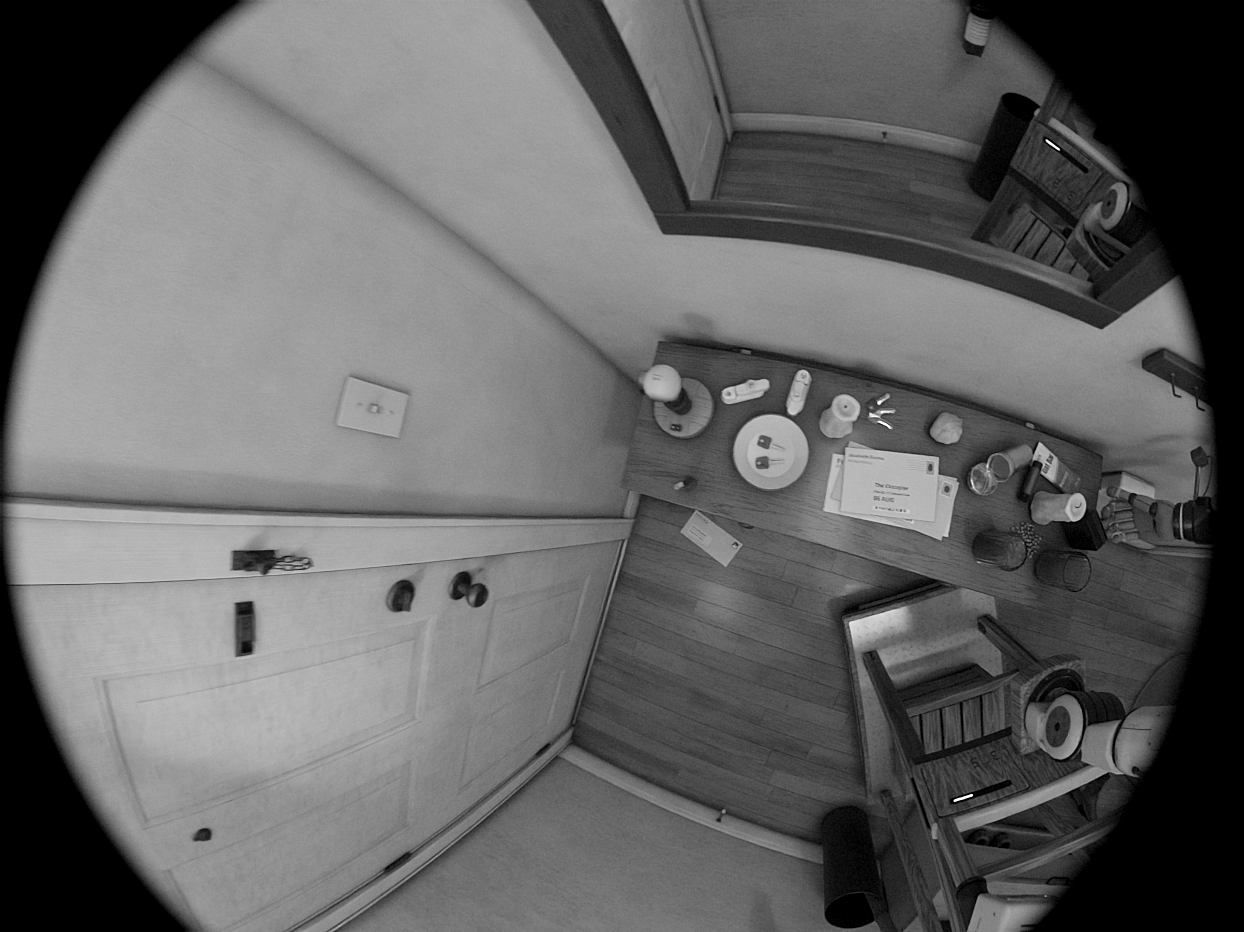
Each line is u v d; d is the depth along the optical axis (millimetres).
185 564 312
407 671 719
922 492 586
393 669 683
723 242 437
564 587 1288
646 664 1586
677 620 1550
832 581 1328
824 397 674
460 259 588
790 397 698
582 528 1234
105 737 207
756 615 1430
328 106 265
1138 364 228
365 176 392
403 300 524
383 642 654
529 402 873
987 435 544
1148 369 209
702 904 917
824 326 558
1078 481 451
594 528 1315
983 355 423
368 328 488
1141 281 137
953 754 544
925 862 807
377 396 529
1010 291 261
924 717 887
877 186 246
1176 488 354
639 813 1339
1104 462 475
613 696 1633
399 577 658
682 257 501
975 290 317
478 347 692
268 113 247
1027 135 122
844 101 181
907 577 1216
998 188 178
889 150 204
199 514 319
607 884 964
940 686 948
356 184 387
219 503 356
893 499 608
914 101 153
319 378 445
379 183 414
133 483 255
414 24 178
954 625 998
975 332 387
